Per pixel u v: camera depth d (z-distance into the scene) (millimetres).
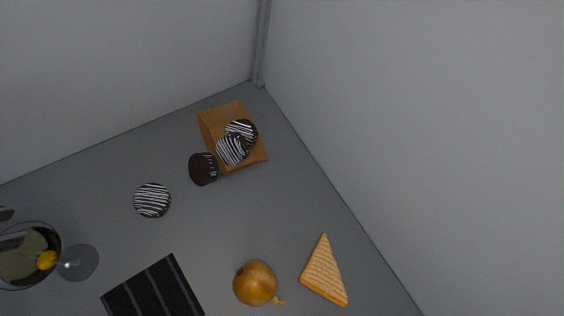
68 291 561
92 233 602
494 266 396
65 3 394
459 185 384
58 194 622
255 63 710
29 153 585
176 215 635
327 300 608
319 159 702
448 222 432
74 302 555
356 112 498
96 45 469
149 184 622
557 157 273
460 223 413
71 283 566
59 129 574
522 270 362
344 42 445
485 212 369
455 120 346
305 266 621
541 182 296
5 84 443
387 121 444
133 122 677
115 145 676
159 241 612
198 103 740
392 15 353
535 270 347
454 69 319
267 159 662
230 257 616
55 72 470
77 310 551
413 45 348
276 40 617
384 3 355
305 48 540
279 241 640
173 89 655
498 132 309
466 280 456
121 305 558
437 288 532
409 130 415
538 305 365
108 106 593
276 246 635
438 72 336
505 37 265
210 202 653
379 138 478
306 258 634
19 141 547
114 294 560
